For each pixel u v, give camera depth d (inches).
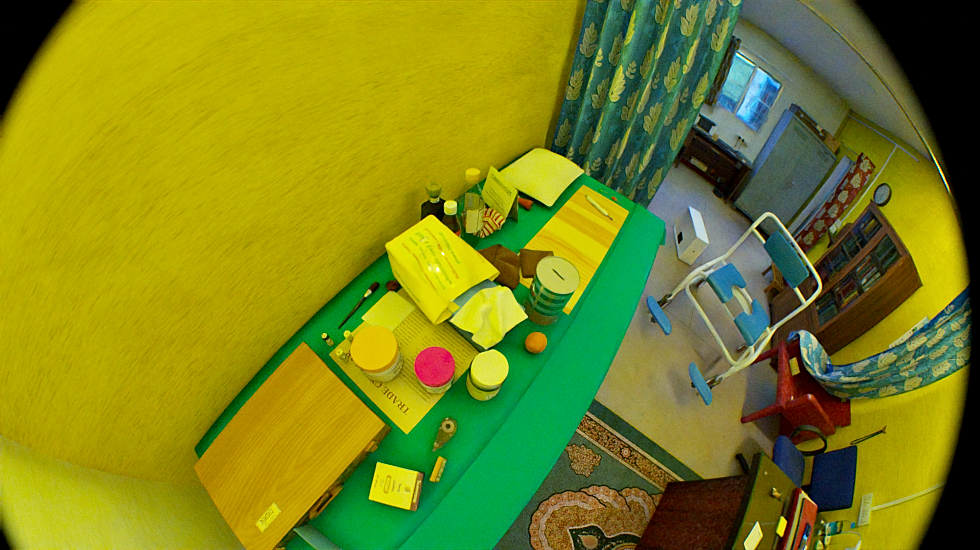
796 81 39.87
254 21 6.86
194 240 12.86
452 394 24.31
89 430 7.70
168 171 8.87
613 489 51.60
